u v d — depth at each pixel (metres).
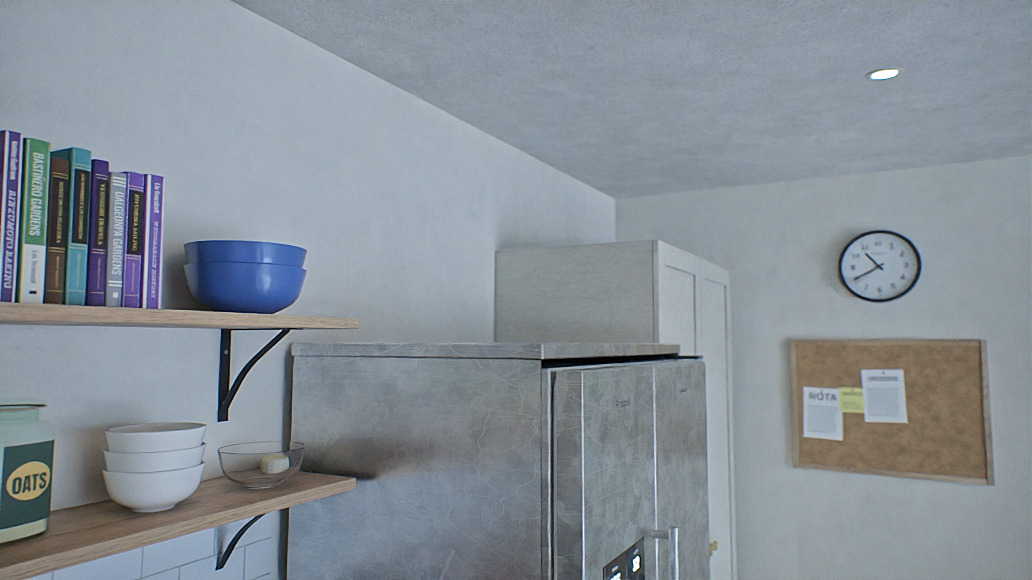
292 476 1.420
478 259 2.331
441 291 2.135
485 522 1.292
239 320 1.170
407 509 1.378
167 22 1.356
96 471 1.209
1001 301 2.718
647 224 3.415
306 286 1.646
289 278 1.293
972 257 2.771
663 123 2.297
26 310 0.889
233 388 1.413
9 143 0.948
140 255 1.099
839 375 2.952
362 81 1.847
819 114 2.211
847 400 2.931
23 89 1.131
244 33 1.516
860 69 1.852
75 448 1.180
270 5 1.506
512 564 1.260
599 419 1.285
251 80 1.527
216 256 1.237
